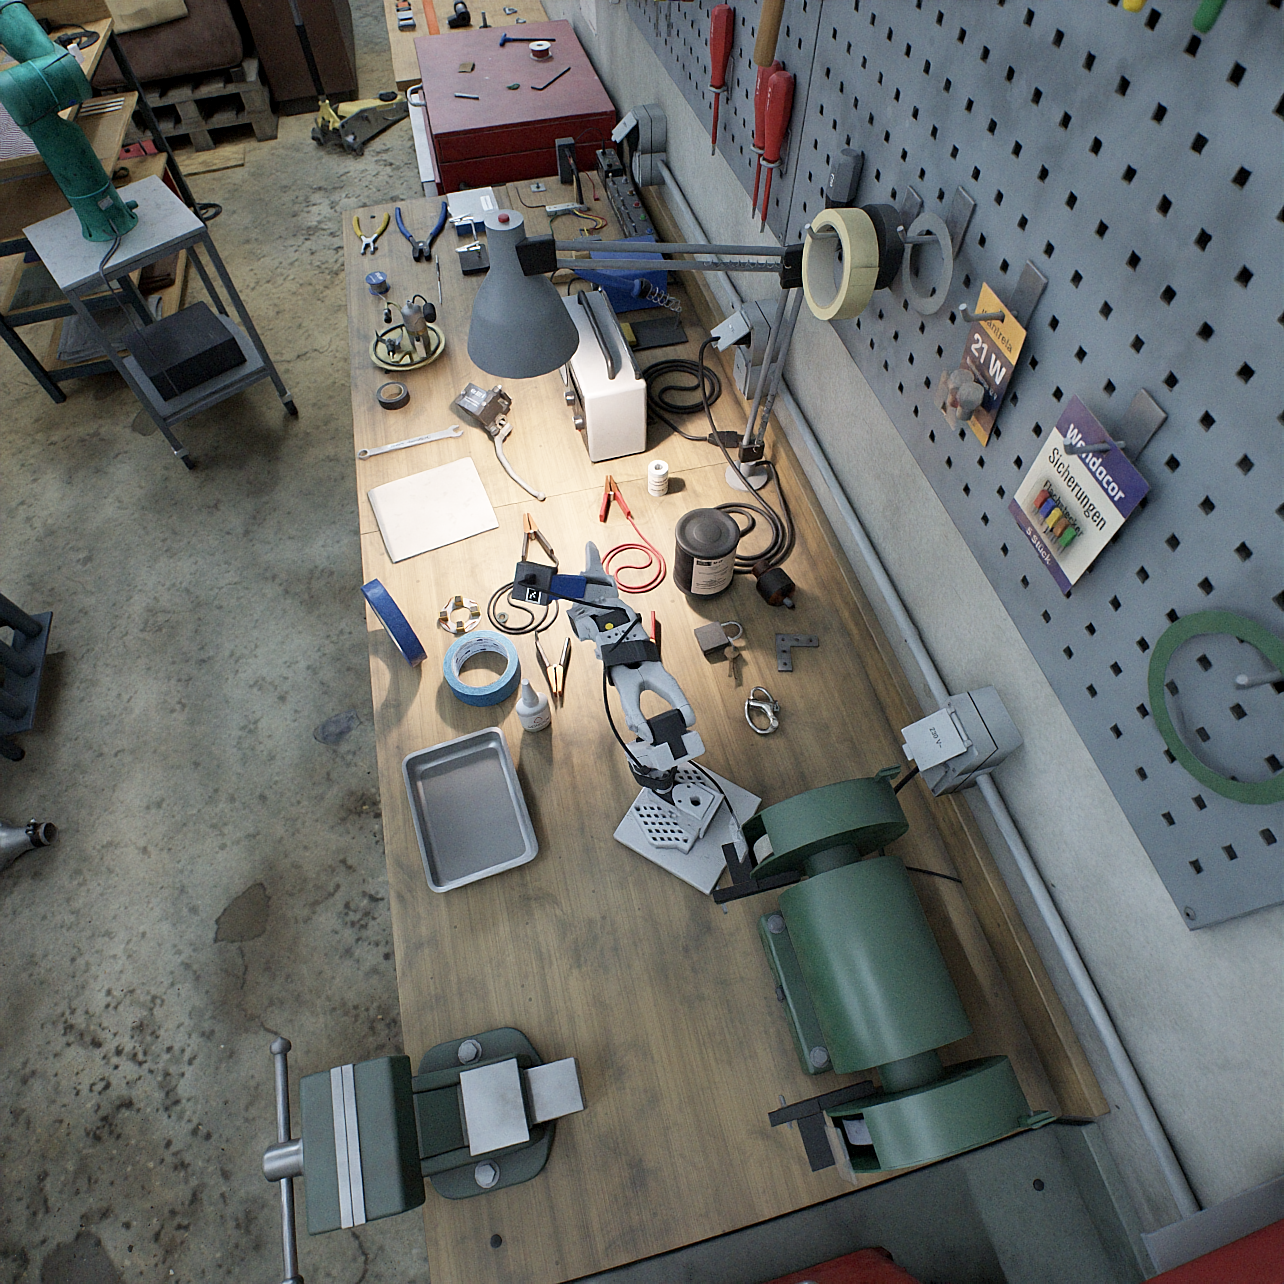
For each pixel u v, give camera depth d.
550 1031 0.812
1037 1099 0.773
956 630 0.817
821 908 0.701
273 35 3.478
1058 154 0.507
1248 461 0.438
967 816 0.865
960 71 0.582
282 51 3.545
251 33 3.752
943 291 0.649
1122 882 0.632
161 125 3.511
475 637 1.033
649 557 1.145
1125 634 0.554
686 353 1.398
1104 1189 0.710
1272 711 0.443
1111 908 0.653
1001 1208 0.753
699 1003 0.827
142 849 1.809
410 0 2.497
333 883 1.770
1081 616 0.597
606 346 1.134
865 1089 0.692
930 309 0.675
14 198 2.314
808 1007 0.784
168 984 1.648
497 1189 0.725
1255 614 0.441
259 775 1.912
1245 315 0.404
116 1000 1.628
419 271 1.541
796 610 1.098
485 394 1.239
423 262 1.558
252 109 3.538
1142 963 0.625
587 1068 0.793
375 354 1.366
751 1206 0.727
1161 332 0.462
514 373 0.870
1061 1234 0.739
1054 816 0.711
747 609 1.099
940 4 0.582
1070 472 0.550
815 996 0.699
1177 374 0.458
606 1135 0.761
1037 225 0.545
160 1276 1.364
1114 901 0.647
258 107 3.538
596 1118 0.769
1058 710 0.673
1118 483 0.505
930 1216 0.751
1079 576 0.568
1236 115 0.378
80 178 1.848
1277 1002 0.492
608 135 1.759
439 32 2.326
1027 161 0.538
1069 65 0.477
